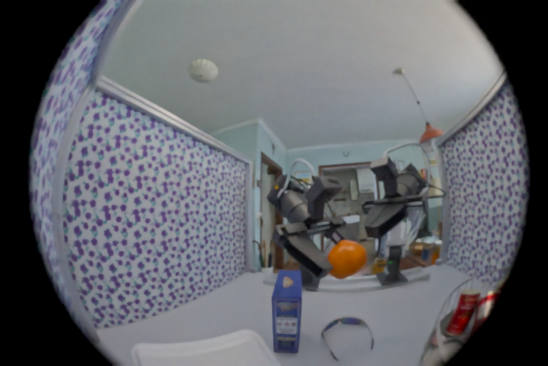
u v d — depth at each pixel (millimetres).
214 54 969
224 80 1326
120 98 203
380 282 428
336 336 222
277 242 208
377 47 792
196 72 1022
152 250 296
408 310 212
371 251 3035
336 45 893
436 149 476
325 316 325
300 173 3199
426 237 1592
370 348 138
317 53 1014
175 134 419
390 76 1083
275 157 2738
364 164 2753
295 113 2010
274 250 2798
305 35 833
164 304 259
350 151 2916
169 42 683
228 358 96
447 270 278
